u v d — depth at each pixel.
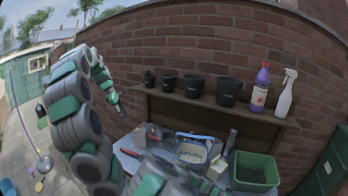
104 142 0.237
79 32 1.277
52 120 0.143
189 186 0.138
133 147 0.762
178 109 0.893
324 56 0.327
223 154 0.721
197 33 0.697
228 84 0.541
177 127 0.951
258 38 0.547
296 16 0.365
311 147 0.501
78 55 0.206
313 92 0.442
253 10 0.497
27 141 1.024
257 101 0.531
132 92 1.105
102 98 1.410
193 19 0.675
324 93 0.386
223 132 0.792
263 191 0.411
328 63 0.316
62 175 0.943
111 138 1.661
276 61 0.537
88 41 1.248
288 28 0.429
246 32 0.568
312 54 0.385
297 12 0.337
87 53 0.273
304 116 0.510
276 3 0.392
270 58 0.550
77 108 0.169
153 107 0.995
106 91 0.545
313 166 0.489
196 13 0.654
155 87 0.846
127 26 0.902
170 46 0.806
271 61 0.554
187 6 0.657
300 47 0.424
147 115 1.024
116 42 1.015
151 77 0.779
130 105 1.175
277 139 0.601
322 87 0.390
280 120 0.479
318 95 0.420
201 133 0.872
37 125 1.593
